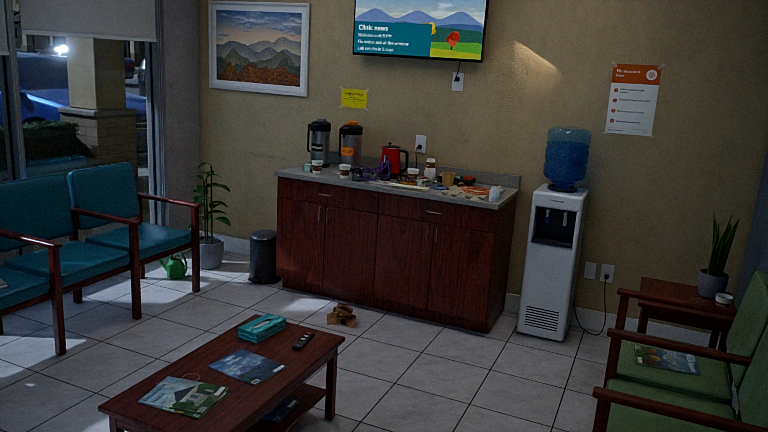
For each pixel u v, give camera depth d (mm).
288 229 4526
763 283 2705
